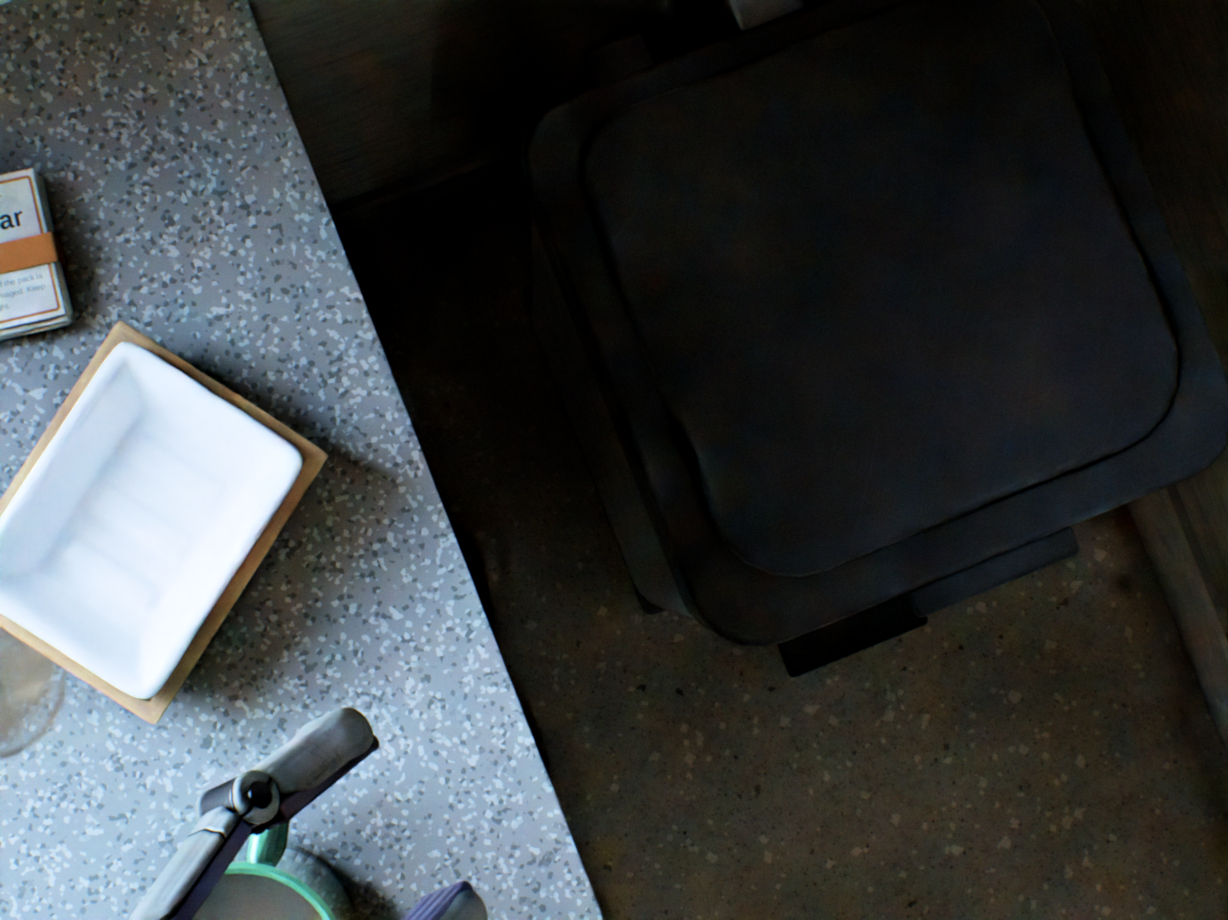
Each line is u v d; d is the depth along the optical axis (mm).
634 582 1770
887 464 1219
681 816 1818
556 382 1775
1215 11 1361
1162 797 1845
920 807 1831
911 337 1224
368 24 1278
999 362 1227
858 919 1822
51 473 857
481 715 908
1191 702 1851
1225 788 1848
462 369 1829
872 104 1231
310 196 917
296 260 915
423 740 906
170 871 475
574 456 1831
